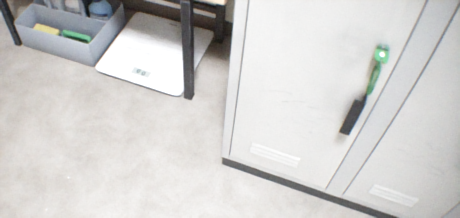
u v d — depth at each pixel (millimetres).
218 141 1162
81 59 1321
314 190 1032
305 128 832
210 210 1046
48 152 1156
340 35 614
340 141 816
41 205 1063
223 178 1096
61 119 1221
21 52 1390
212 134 1176
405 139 726
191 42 1053
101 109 1237
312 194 1051
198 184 1089
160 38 1366
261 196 1063
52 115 1230
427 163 748
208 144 1157
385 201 915
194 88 1272
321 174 939
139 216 1042
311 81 721
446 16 498
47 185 1097
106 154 1148
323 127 805
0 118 1230
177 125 1196
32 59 1368
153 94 1263
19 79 1319
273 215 1032
